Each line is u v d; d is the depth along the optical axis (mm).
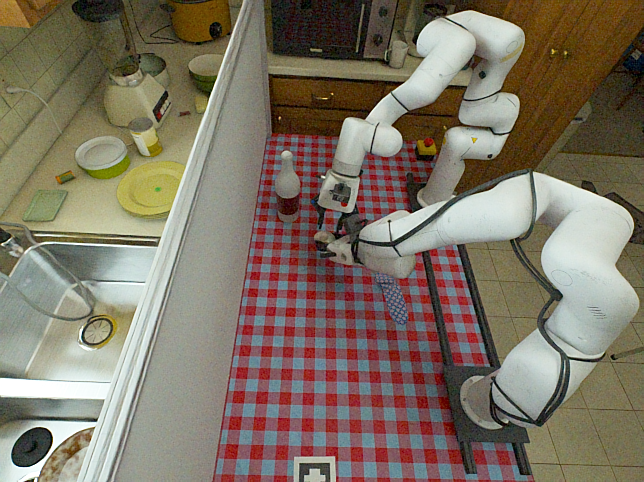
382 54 1605
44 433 846
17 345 911
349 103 1738
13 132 1044
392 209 1285
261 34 1168
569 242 464
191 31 1602
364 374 928
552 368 519
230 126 800
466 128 1034
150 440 433
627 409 1648
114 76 1137
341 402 884
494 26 799
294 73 1599
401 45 1603
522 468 803
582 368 527
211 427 744
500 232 530
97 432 321
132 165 1152
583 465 1501
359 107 1755
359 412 872
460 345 990
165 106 1269
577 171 2657
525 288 2014
